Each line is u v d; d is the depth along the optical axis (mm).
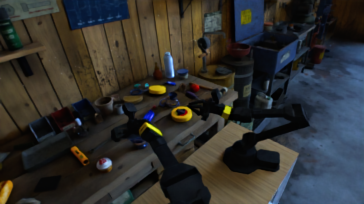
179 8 1658
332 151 1908
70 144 1008
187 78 1601
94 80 1344
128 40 1424
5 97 985
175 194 442
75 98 1287
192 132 1186
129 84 1574
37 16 968
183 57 1914
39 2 949
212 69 1925
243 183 916
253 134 955
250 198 847
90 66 1288
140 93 1439
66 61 1162
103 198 845
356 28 5046
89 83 1325
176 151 1144
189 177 467
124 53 1441
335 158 1830
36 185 797
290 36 2479
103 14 1218
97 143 1013
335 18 4885
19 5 892
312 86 3065
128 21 1367
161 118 1170
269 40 2657
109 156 931
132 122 742
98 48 1283
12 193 764
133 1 1336
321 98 2753
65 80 1197
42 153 959
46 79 1111
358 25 5000
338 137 2067
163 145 593
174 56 1821
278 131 860
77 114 1220
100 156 938
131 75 1558
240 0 2137
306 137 2113
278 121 2387
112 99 1205
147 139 611
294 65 3179
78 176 834
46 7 981
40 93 1112
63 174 845
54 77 1142
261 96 2204
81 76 1266
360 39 5087
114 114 1233
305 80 3252
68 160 917
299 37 2559
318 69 3608
